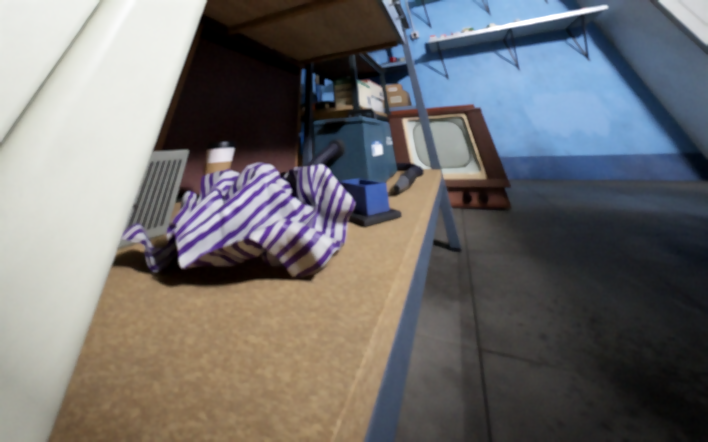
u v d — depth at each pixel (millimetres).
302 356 117
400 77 2337
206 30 798
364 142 514
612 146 1514
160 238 285
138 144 109
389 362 134
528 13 2130
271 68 1024
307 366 111
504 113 1839
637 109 1549
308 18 701
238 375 109
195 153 628
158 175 306
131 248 260
